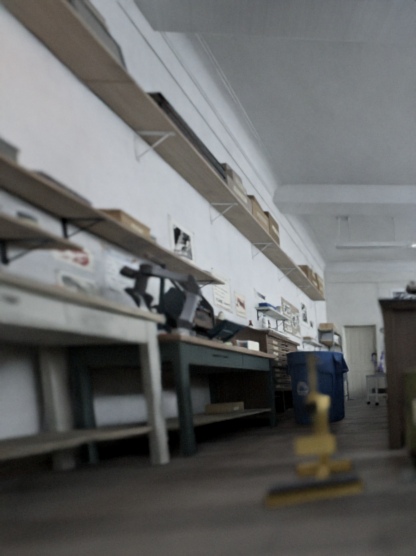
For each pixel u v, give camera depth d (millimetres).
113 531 712
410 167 3896
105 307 1124
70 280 1480
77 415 1440
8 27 1286
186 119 2408
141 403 1855
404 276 7054
